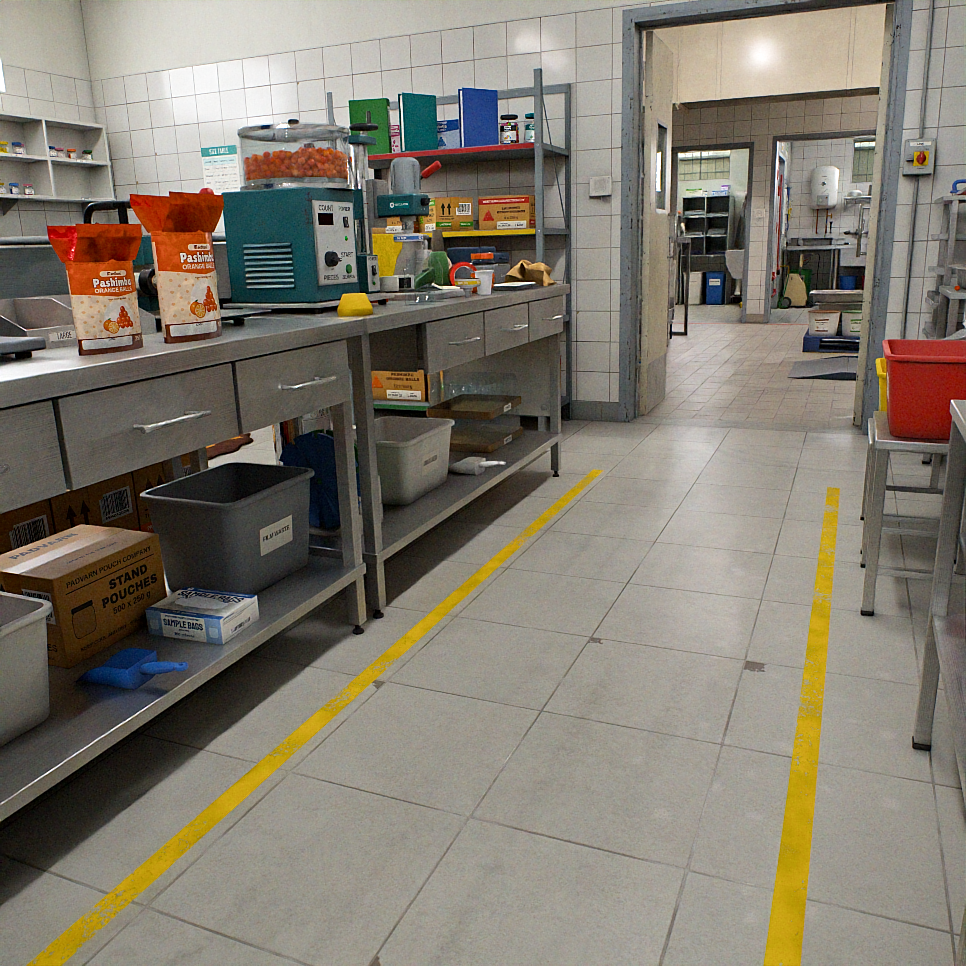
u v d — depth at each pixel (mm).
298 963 1257
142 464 1509
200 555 2052
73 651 1758
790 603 2456
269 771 1728
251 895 1393
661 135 5136
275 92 5318
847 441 4370
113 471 1450
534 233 4402
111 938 1311
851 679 2020
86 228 1464
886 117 4188
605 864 1441
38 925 1337
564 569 2762
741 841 1486
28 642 1490
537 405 3843
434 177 5058
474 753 1772
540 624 2367
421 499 2872
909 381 2185
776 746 1763
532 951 1266
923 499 3376
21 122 5374
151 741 1846
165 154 5759
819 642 2209
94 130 5778
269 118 5381
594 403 5035
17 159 5279
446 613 2455
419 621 2409
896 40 3985
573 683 2044
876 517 2283
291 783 1688
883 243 4229
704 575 2678
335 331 2032
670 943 1272
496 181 4919
